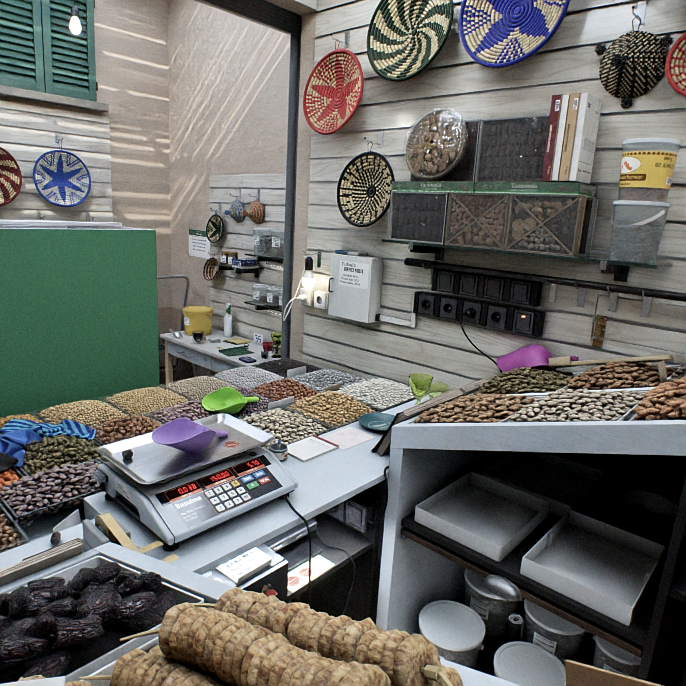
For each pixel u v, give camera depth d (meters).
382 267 2.328
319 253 2.572
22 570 0.790
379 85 2.211
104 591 0.597
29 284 1.963
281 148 3.443
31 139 3.562
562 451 1.152
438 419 1.421
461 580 1.935
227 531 1.180
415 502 1.564
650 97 1.566
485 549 1.367
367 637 0.376
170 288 4.582
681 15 1.484
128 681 0.441
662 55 1.507
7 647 0.491
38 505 1.218
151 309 2.354
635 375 1.448
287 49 3.290
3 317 1.919
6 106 3.416
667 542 1.467
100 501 1.268
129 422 1.667
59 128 3.676
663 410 1.045
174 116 4.211
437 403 1.623
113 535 1.030
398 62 2.058
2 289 1.899
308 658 0.357
